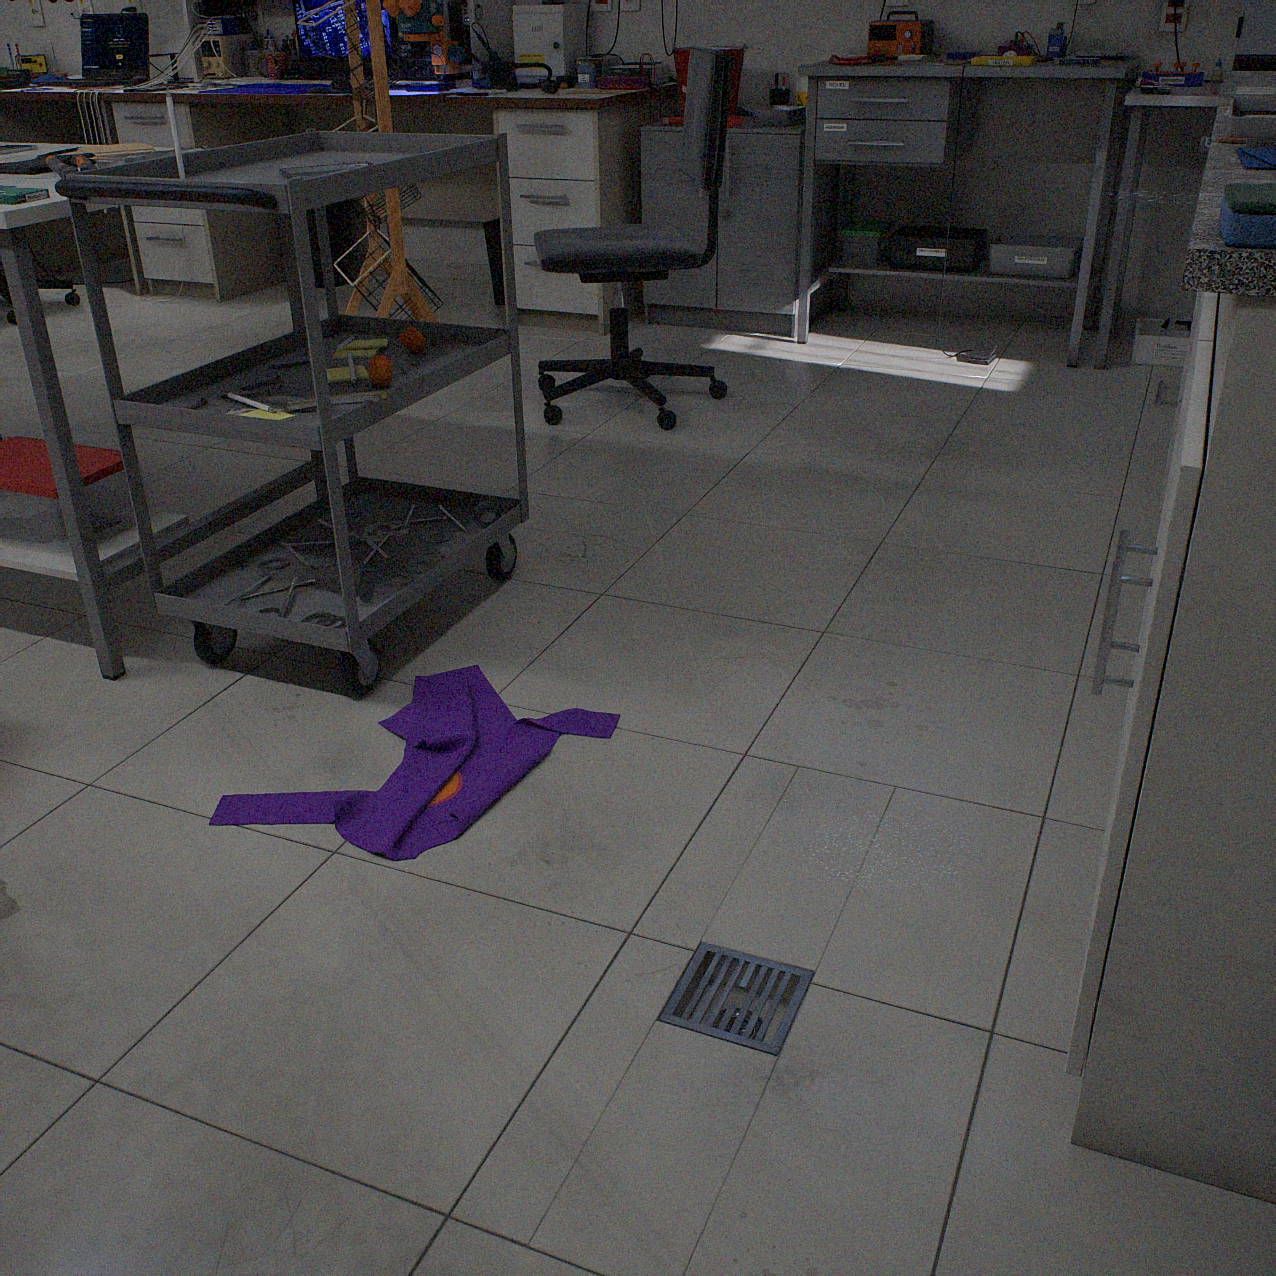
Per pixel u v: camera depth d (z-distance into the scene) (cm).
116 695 218.6
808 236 404.9
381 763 197.8
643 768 195.1
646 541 274.5
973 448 324.6
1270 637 100.6
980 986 151.5
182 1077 141.1
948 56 398.4
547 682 219.8
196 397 213.7
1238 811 107.9
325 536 246.8
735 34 439.9
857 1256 119.8
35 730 208.6
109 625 219.6
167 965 157.5
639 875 171.8
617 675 221.6
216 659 225.9
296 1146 132.4
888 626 236.4
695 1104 136.4
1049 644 229.0
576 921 163.5
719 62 308.6
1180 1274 117.4
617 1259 120.0
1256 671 102.2
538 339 433.3
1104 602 243.7
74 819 185.9
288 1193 127.2
